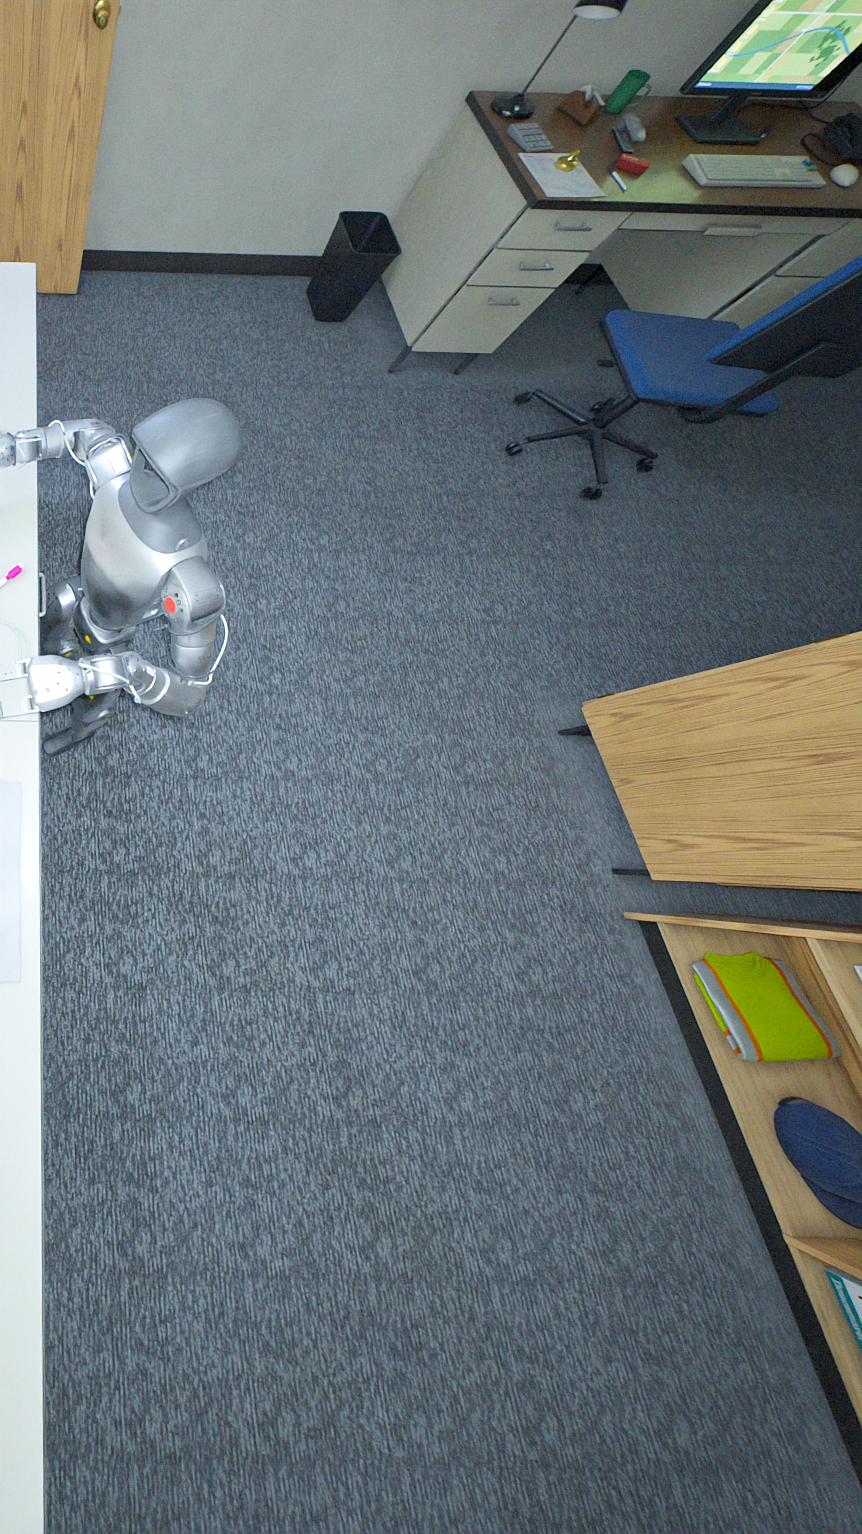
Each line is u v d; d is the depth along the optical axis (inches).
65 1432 47.03
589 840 66.96
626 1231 52.70
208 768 69.80
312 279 104.18
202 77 81.40
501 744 71.58
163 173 92.95
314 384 97.02
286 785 69.09
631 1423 47.70
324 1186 53.71
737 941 59.33
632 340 76.32
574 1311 50.45
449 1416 47.72
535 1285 51.11
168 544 30.41
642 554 83.68
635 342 76.07
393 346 101.17
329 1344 49.37
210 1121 55.60
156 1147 54.72
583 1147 55.19
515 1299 50.71
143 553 31.03
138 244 103.84
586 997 60.38
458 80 81.10
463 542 84.10
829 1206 50.42
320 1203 53.21
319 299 101.66
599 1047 58.56
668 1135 55.67
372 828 67.17
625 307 106.43
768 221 72.72
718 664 76.55
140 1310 50.08
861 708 46.98
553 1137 55.47
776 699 52.12
